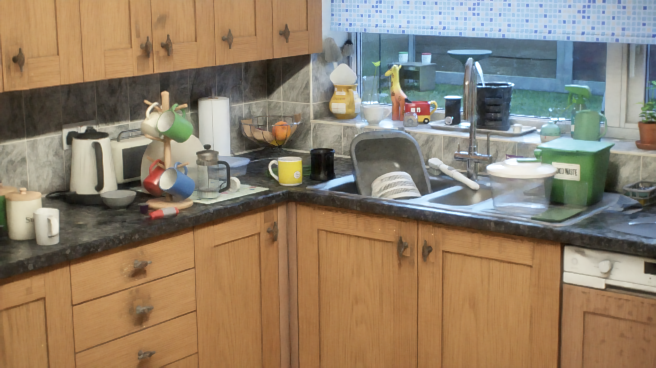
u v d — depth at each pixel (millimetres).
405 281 3751
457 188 3960
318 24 4495
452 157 4256
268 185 4032
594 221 3448
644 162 3805
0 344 3103
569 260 3382
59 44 3500
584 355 3411
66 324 3271
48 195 3889
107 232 3385
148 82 4221
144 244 3480
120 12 3689
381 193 3936
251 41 4194
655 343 3267
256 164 4430
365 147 4101
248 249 3878
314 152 4089
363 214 3810
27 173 3831
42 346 3219
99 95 4041
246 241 3866
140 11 3747
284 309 4059
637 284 3264
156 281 3538
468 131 4294
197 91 4430
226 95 4563
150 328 3540
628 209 3587
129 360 3484
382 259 3802
